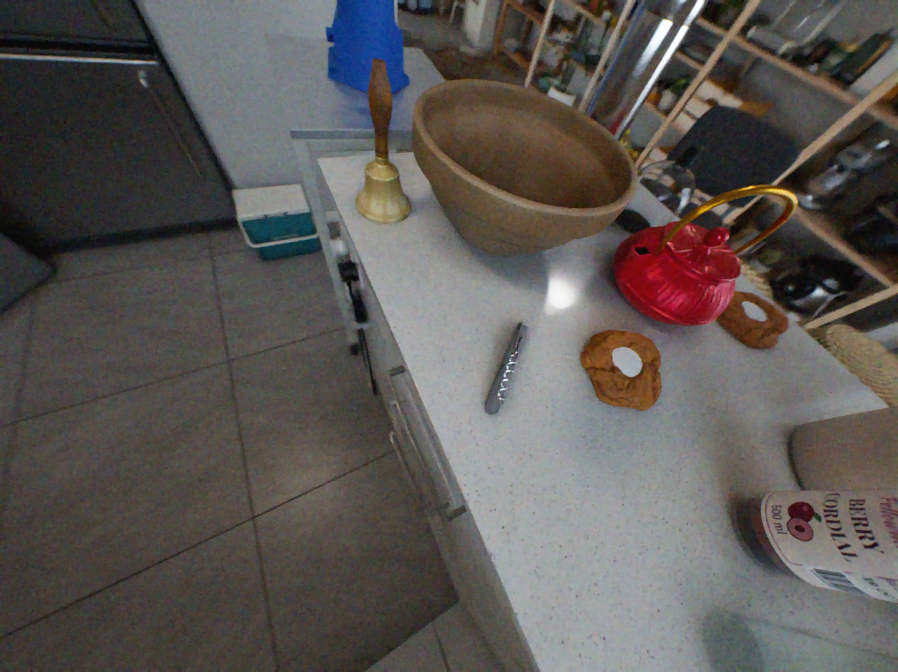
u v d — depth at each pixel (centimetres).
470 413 28.6
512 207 26.8
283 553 87.3
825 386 40.4
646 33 32.5
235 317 121.6
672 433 31.9
